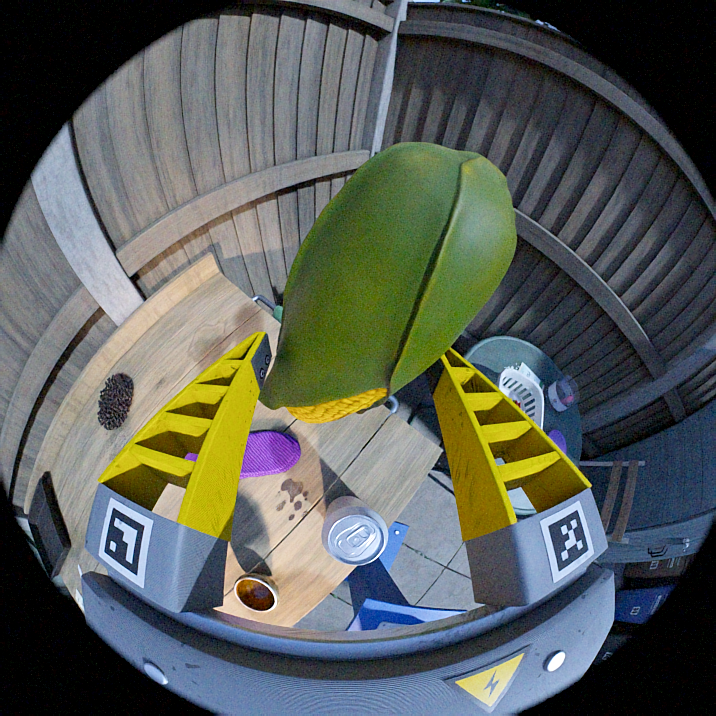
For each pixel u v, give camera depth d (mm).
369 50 260
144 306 380
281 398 98
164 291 413
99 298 262
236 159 387
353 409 93
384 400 87
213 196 392
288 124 403
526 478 58
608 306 494
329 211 55
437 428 1269
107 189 160
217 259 577
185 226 384
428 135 544
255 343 85
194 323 448
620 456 648
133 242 285
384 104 489
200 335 435
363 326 58
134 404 332
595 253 458
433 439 1235
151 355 392
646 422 532
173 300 452
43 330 141
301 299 67
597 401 757
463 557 902
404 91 428
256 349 83
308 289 63
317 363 71
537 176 434
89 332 287
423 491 1088
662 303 310
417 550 920
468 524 53
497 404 74
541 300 730
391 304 52
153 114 118
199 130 243
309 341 69
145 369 373
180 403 59
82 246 163
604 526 413
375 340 59
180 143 235
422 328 54
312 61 237
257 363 82
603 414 709
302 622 632
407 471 364
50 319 155
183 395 60
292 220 720
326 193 747
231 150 354
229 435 59
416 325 53
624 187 227
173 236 372
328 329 63
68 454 204
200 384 64
